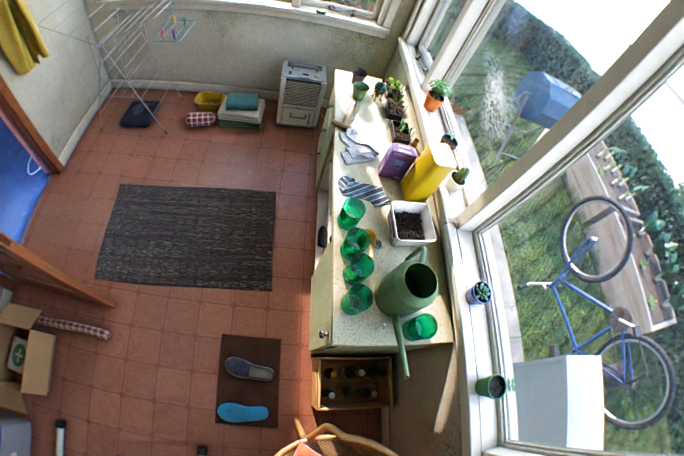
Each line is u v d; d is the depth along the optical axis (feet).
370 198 3.968
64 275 3.025
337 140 4.362
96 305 4.444
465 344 2.900
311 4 5.749
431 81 4.370
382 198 4.020
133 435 3.613
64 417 3.301
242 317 5.155
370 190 4.004
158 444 3.679
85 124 6.021
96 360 4.001
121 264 4.930
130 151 6.131
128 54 6.113
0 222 4.346
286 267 5.827
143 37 5.771
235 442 4.069
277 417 4.441
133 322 4.540
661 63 1.209
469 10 3.493
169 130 6.682
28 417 3.009
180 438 3.846
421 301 2.774
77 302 4.336
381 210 3.943
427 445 3.307
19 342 3.356
